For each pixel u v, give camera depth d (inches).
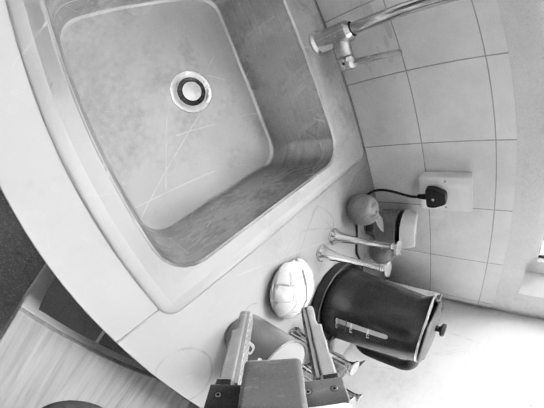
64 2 8.08
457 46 11.25
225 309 12.36
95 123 12.40
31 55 5.31
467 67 11.55
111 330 8.31
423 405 14.11
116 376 11.43
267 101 19.88
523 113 10.43
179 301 10.45
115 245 8.46
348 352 22.24
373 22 12.12
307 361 17.79
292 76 16.97
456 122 14.08
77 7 9.28
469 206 15.11
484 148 13.39
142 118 14.51
